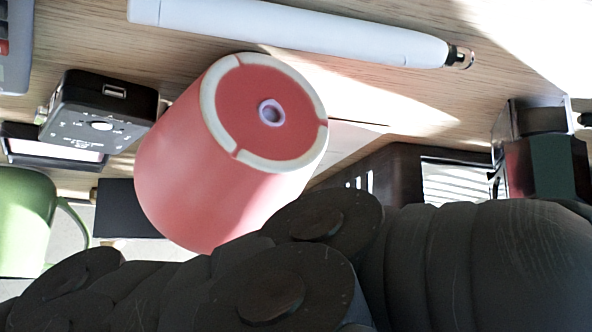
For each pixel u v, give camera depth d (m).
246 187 0.260
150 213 0.307
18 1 0.213
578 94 0.338
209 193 0.269
